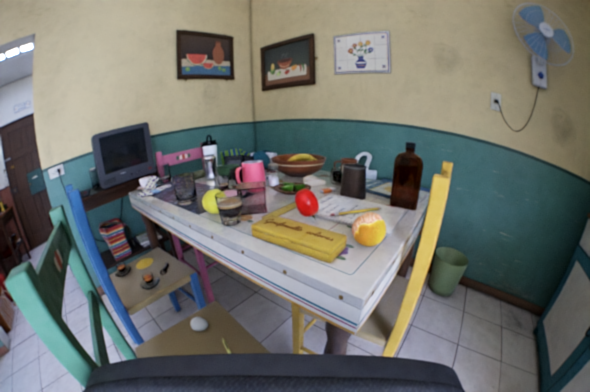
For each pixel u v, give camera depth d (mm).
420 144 1333
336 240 460
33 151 1845
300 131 1895
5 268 1347
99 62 886
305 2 1226
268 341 1191
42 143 817
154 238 1213
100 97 1023
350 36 1219
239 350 629
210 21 1325
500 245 1197
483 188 1159
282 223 534
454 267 1258
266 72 1792
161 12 993
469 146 1115
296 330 858
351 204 702
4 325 883
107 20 737
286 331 1250
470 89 935
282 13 1387
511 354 889
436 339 1108
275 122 2012
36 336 988
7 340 815
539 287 1038
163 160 1220
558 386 457
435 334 1140
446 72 980
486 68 790
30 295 140
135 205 1048
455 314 1248
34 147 1832
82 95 912
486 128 985
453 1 645
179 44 1247
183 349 621
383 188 854
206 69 1539
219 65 1608
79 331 1127
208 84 1630
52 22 424
